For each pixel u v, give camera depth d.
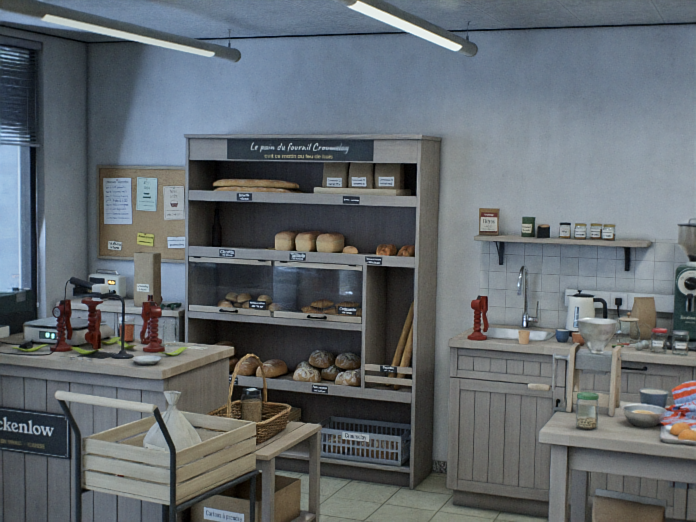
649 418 3.566
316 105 6.260
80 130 6.790
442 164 6.005
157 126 6.667
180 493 3.642
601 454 3.493
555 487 3.541
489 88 5.873
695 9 5.004
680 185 5.541
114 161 6.804
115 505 4.550
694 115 5.489
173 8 5.266
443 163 6.003
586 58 5.667
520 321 5.908
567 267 5.789
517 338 5.443
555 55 5.726
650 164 5.589
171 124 6.629
